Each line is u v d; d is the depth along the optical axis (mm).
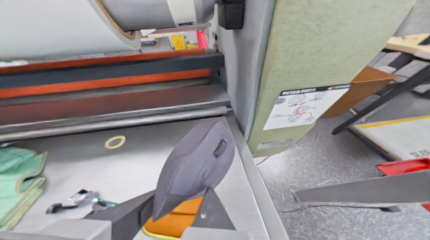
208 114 366
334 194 573
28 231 181
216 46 424
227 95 406
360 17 123
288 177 976
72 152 279
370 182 422
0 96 421
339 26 126
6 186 201
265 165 1056
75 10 123
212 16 173
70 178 236
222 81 459
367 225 752
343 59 153
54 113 383
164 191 78
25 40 141
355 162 1034
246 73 204
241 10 160
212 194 86
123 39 165
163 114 358
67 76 325
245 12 161
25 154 264
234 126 326
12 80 314
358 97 1135
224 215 64
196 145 95
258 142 342
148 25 169
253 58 167
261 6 125
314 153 1112
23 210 198
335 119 1400
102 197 209
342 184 524
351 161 1042
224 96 403
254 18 143
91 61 389
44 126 373
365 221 766
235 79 278
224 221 59
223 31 291
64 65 383
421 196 318
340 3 114
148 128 322
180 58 331
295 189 913
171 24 173
